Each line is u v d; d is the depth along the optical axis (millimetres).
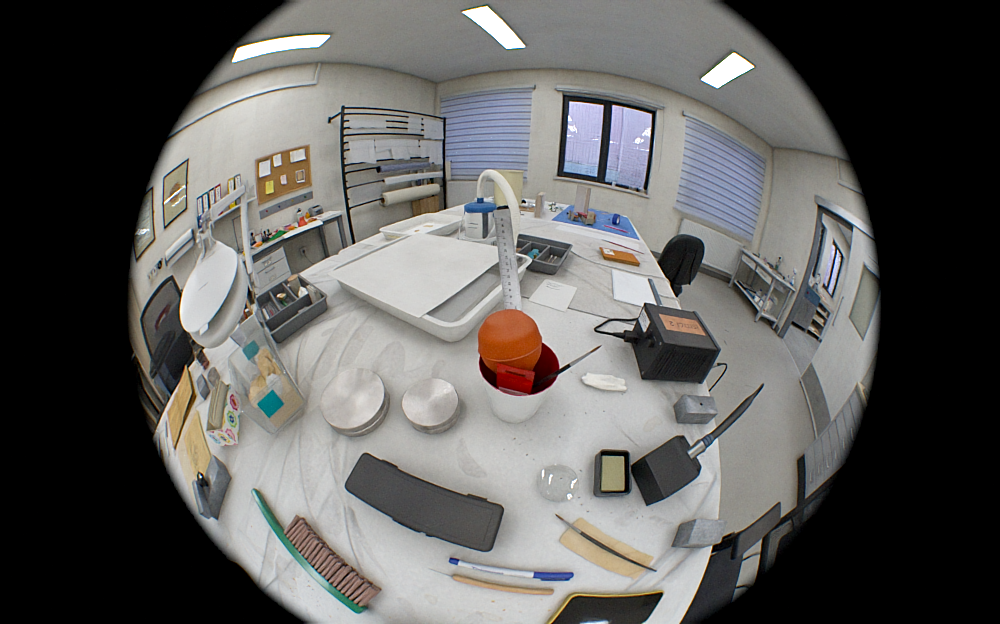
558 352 453
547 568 135
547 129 2920
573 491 228
